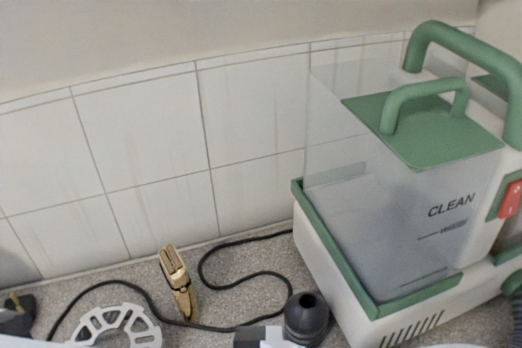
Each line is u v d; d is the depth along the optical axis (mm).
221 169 559
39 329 502
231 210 612
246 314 520
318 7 464
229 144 537
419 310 401
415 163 281
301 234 540
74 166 481
